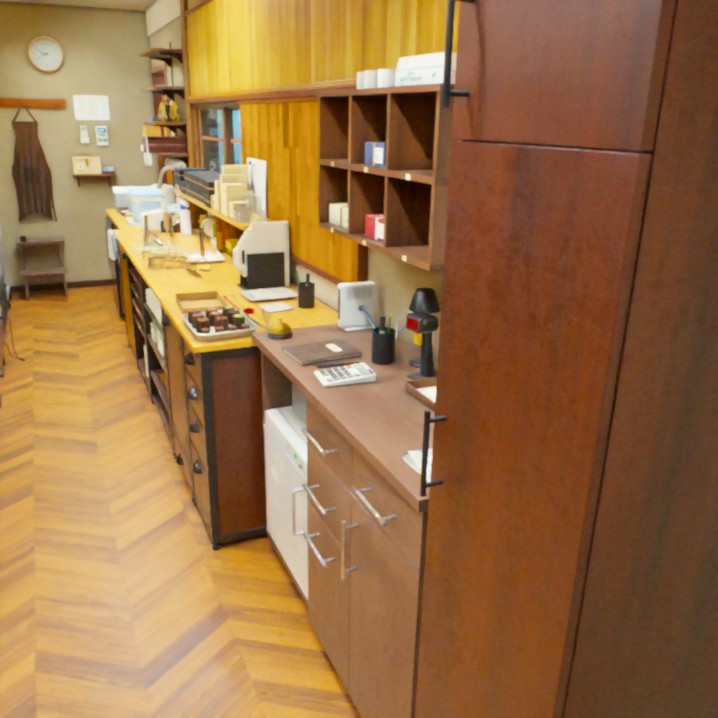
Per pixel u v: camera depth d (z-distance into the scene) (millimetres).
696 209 804
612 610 991
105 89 6235
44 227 6393
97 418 3821
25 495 3037
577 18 802
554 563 972
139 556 2634
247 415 2552
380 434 1628
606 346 826
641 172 754
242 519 2688
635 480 917
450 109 1546
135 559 2616
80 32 6011
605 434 866
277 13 3032
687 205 796
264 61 3278
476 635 1199
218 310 2711
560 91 844
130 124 6413
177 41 5131
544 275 915
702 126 767
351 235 2060
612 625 1004
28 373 4459
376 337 2064
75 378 4390
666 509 967
